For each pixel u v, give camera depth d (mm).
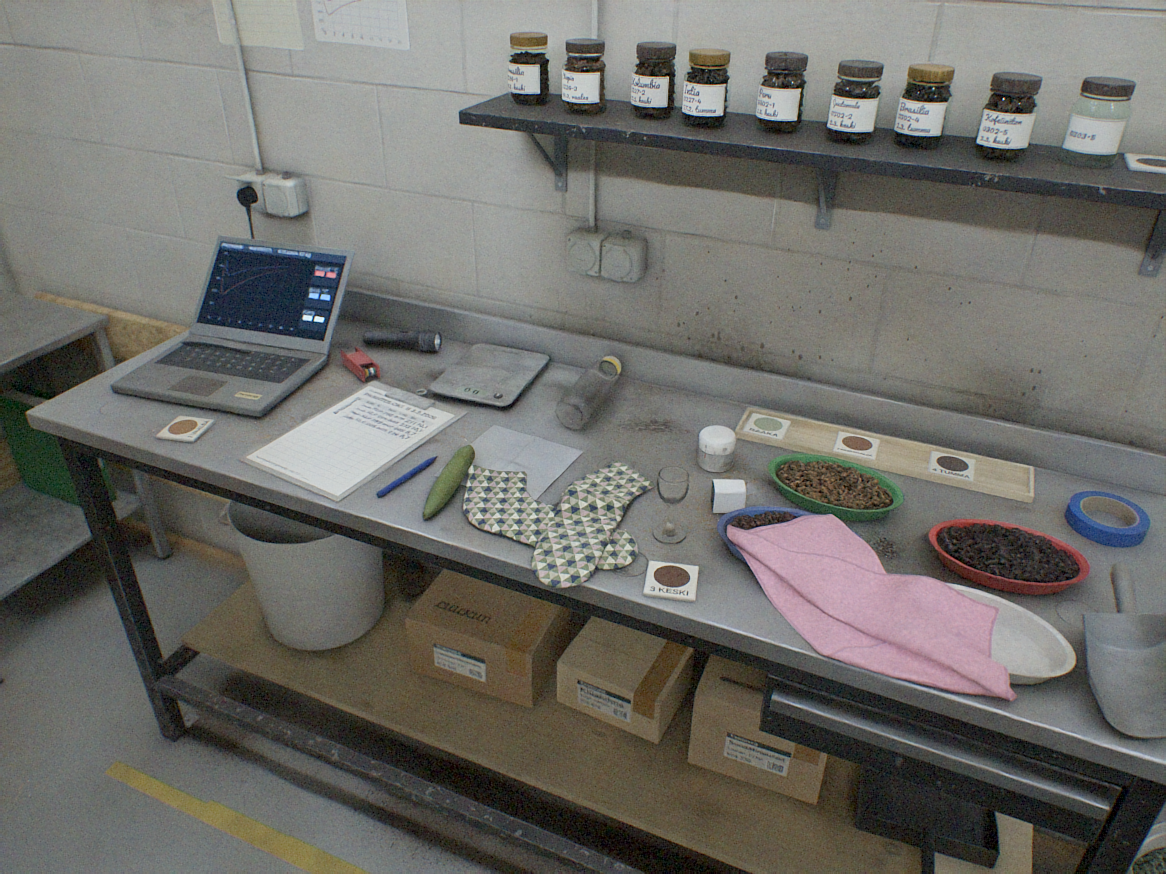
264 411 1623
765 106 1327
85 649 2357
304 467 1486
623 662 1884
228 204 2026
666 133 1337
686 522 1378
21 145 2215
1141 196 1119
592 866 1644
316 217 1939
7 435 2512
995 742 1127
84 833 1905
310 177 1894
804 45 1379
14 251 2429
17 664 2310
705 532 1358
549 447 1555
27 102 2134
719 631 1191
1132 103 1243
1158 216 1292
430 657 1970
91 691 2236
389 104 1730
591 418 1642
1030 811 1160
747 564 1295
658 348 1745
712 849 1652
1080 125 1178
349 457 1513
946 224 1419
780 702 1202
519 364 1783
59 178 2216
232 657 2044
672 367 1722
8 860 1850
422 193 1797
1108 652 1152
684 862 1866
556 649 2007
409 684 1982
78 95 2055
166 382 1696
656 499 1429
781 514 1348
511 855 1874
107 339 2401
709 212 1570
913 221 1437
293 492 1433
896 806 1730
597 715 1903
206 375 1720
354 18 1671
